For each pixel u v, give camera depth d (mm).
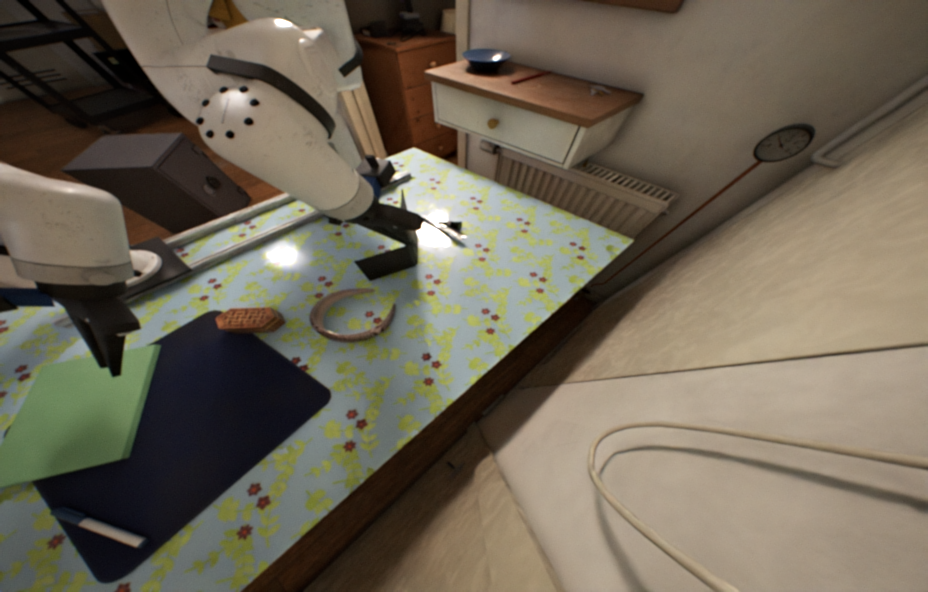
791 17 426
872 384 121
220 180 1556
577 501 205
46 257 254
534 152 677
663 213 733
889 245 187
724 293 326
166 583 299
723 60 502
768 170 584
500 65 668
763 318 224
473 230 635
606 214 827
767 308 232
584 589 141
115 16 183
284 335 473
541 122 605
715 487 135
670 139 647
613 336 562
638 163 733
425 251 594
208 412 397
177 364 438
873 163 321
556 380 614
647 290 710
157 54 196
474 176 763
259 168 202
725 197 672
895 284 157
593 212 845
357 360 449
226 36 183
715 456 150
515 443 444
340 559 745
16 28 1820
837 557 87
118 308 301
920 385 108
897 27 383
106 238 275
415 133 1717
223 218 619
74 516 322
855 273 188
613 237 628
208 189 1457
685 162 665
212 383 421
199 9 221
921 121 320
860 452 92
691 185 697
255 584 781
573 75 664
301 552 821
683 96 574
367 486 916
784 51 455
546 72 663
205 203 1430
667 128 634
